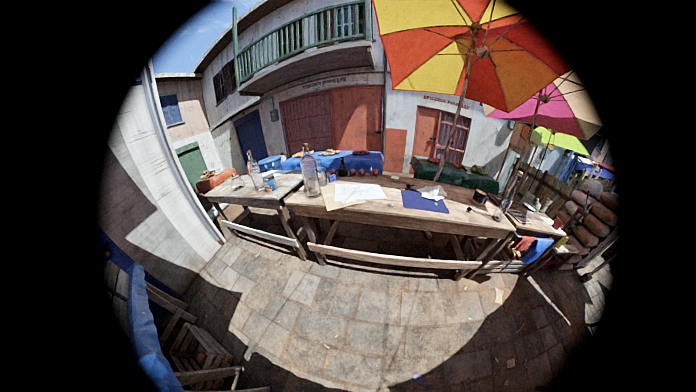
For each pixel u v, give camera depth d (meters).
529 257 0.514
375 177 0.990
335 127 2.912
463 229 0.610
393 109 2.348
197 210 0.890
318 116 2.836
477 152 2.359
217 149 3.671
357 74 1.906
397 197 0.741
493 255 0.727
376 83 2.010
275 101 2.462
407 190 0.813
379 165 1.844
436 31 0.373
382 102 2.315
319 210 0.739
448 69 0.782
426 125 2.424
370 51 1.113
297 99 2.532
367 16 0.619
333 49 1.107
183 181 0.669
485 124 1.851
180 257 0.687
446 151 1.136
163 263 0.466
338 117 2.728
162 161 0.395
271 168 2.195
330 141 3.268
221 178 2.252
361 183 0.897
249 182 1.033
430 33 0.414
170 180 0.533
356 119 2.703
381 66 1.679
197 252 0.928
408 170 3.235
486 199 0.689
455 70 0.755
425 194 0.768
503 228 0.510
